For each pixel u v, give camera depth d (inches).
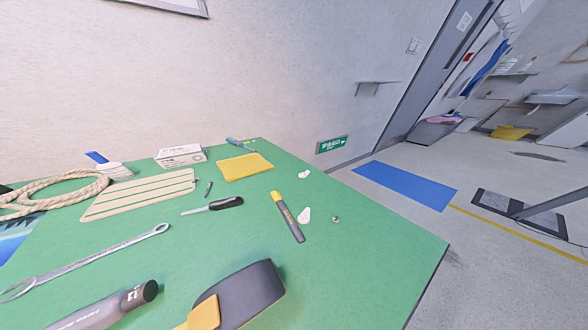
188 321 4.84
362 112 43.71
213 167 16.74
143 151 19.64
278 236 9.04
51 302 6.32
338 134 44.18
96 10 11.78
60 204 11.10
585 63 73.47
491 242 32.76
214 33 16.25
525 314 22.47
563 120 84.24
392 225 9.72
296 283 6.89
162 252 8.20
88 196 12.04
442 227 36.26
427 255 8.00
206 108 20.49
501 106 97.70
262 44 19.32
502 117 100.18
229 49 17.81
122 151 18.41
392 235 9.08
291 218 9.71
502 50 71.51
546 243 32.51
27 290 6.62
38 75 12.18
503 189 49.35
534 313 22.56
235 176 14.63
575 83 77.35
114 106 15.62
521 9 60.26
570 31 72.90
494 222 37.51
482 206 41.98
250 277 5.36
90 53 12.85
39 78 12.29
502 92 95.80
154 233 9.09
